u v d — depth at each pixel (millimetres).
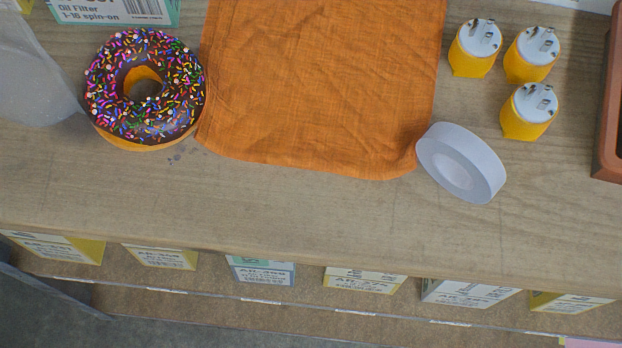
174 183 544
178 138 532
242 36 590
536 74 558
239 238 529
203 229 531
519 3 614
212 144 538
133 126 515
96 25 597
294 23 595
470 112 573
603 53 595
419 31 594
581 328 902
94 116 520
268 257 542
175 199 539
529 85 535
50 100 569
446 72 586
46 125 561
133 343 1366
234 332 1377
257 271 835
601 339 909
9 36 591
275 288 914
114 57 532
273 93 570
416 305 909
